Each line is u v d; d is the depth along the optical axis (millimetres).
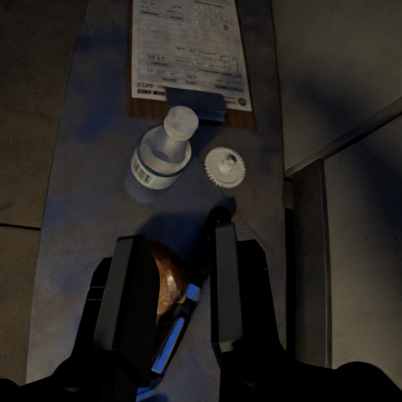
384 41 407
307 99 581
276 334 70
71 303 450
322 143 530
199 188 548
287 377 63
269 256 558
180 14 620
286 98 652
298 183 585
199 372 479
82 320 83
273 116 631
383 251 394
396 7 384
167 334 441
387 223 393
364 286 416
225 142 584
